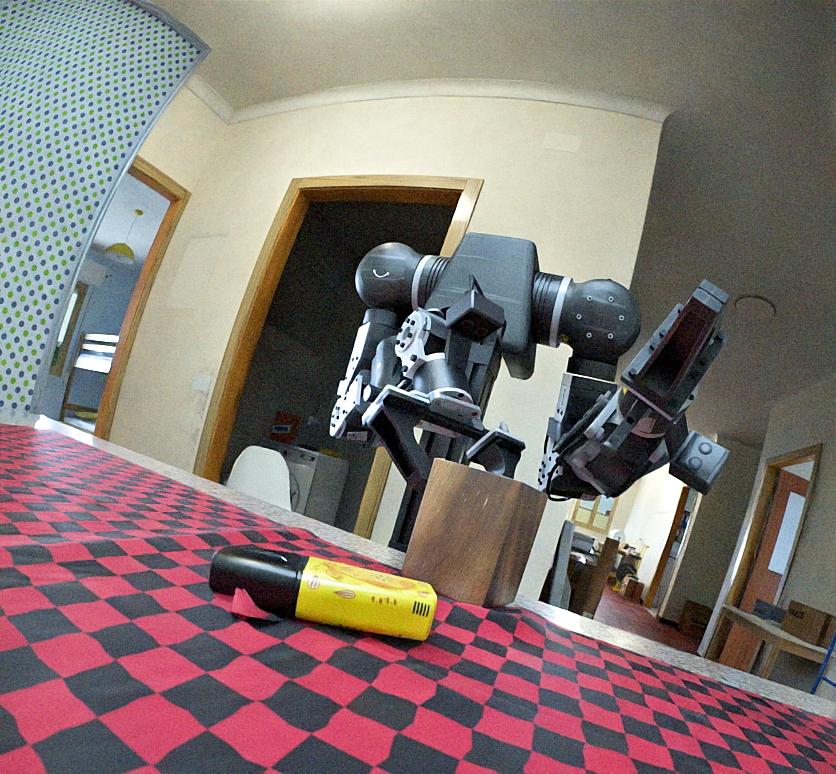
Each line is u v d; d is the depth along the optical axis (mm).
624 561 9823
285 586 193
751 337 2744
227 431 1939
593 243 1372
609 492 491
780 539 3554
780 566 3566
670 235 2075
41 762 67
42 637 108
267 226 1737
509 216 1446
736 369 3366
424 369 407
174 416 1920
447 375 397
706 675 328
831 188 1064
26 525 180
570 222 1387
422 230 2964
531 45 1069
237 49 1175
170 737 97
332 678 161
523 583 1517
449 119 1474
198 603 181
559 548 1587
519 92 1362
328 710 138
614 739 174
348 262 3601
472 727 156
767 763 177
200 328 1860
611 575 8295
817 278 1728
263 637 173
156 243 1894
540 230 1420
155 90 533
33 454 338
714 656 3806
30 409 670
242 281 1782
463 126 1461
